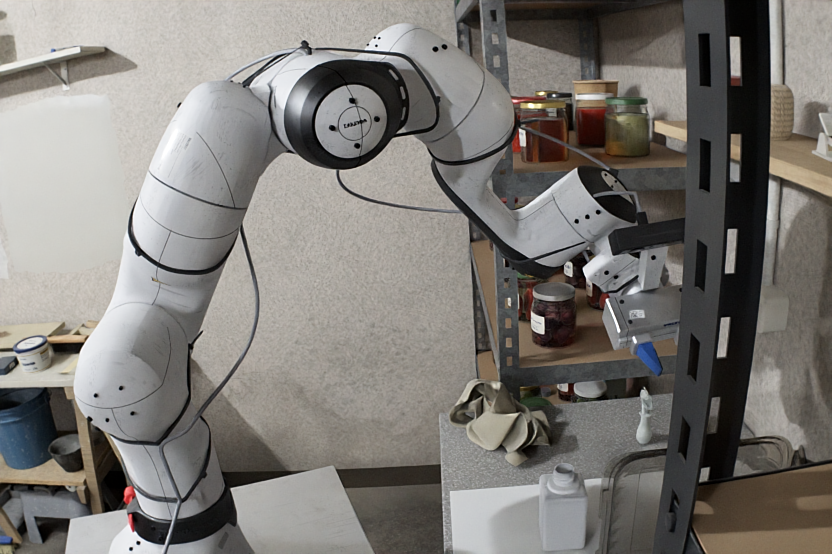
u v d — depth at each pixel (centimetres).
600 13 167.0
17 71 181.7
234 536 75.3
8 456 196.0
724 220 20.5
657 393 158.8
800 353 87.2
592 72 185.3
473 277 208.3
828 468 27.6
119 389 55.1
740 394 26.8
